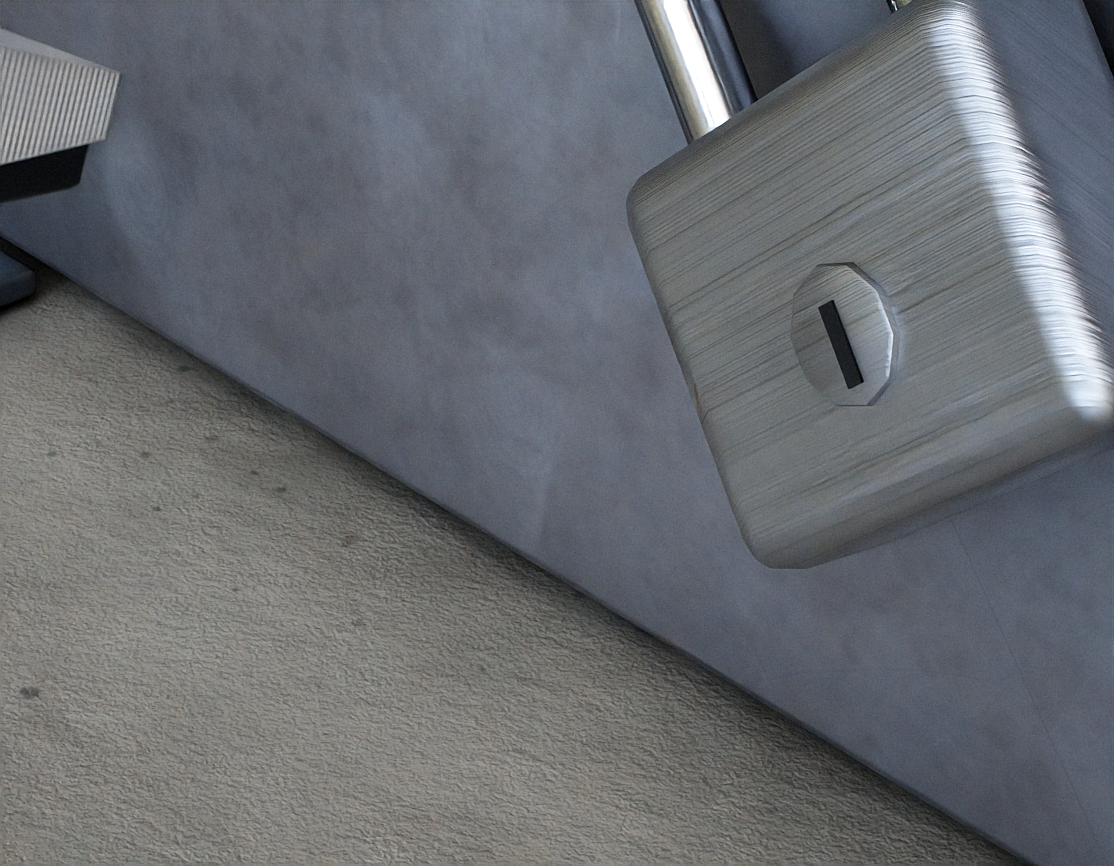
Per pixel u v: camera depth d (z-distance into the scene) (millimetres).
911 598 250
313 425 309
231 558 298
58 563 296
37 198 334
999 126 201
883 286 212
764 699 270
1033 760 246
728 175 223
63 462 312
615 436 272
